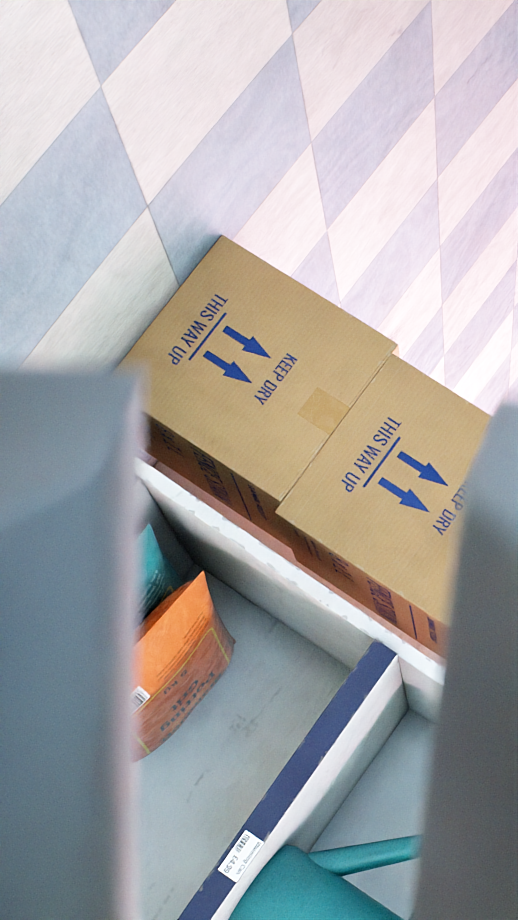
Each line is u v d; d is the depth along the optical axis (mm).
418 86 2638
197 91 1963
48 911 81
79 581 75
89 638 78
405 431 2255
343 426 2255
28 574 70
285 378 2265
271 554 2159
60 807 79
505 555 72
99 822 85
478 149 3146
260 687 2559
